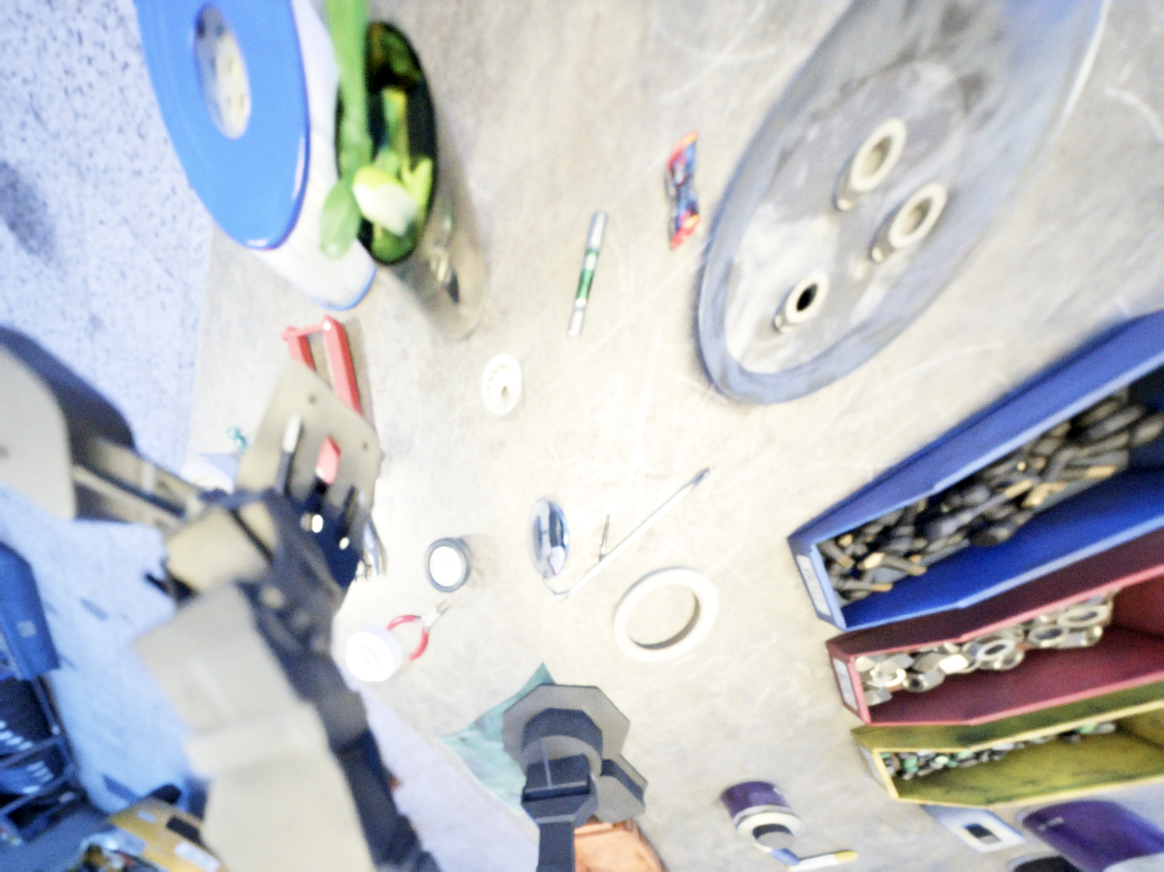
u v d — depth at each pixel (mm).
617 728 464
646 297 230
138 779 3842
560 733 422
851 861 510
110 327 984
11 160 815
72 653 2347
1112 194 169
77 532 1567
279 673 87
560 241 226
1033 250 183
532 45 187
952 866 462
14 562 1773
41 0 655
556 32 183
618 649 400
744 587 323
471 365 278
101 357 1044
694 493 289
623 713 456
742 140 187
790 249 198
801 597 315
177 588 117
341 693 109
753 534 295
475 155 214
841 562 274
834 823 473
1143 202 168
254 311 296
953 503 230
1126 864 313
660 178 201
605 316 241
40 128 766
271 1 154
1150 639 245
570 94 193
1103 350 185
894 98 165
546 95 195
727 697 399
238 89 192
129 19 640
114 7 637
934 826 430
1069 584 226
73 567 1739
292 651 95
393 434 325
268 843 108
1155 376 188
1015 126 156
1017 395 208
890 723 322
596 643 403
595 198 212
